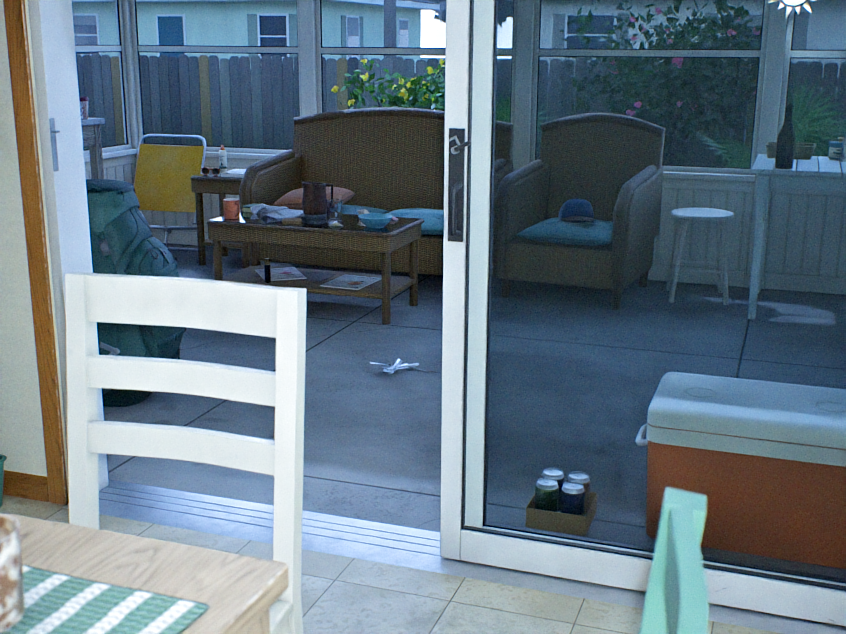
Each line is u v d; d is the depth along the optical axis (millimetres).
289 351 1627
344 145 6384
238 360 4521
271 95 13202
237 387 1676
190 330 4984
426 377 4306
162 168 6837
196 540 2894
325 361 4513
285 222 5189
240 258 6636
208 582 1149
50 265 2949
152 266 3796
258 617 1130
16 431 3120
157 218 7104
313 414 3872
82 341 1728
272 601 1159
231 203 5287
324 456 3482
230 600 1112
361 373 4353
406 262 5745
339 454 3499
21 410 3095
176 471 3355
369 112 6298
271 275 5443
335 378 4287
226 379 1681
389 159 6298
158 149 6858
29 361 3042
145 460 3442
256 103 13294
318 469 3376
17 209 2928
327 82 12912
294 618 1701
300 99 6574
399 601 2584
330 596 2606
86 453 1756
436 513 3066
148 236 3908
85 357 1732
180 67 13525
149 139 13927
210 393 1699
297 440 1654
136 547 1227
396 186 6304
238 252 6823
